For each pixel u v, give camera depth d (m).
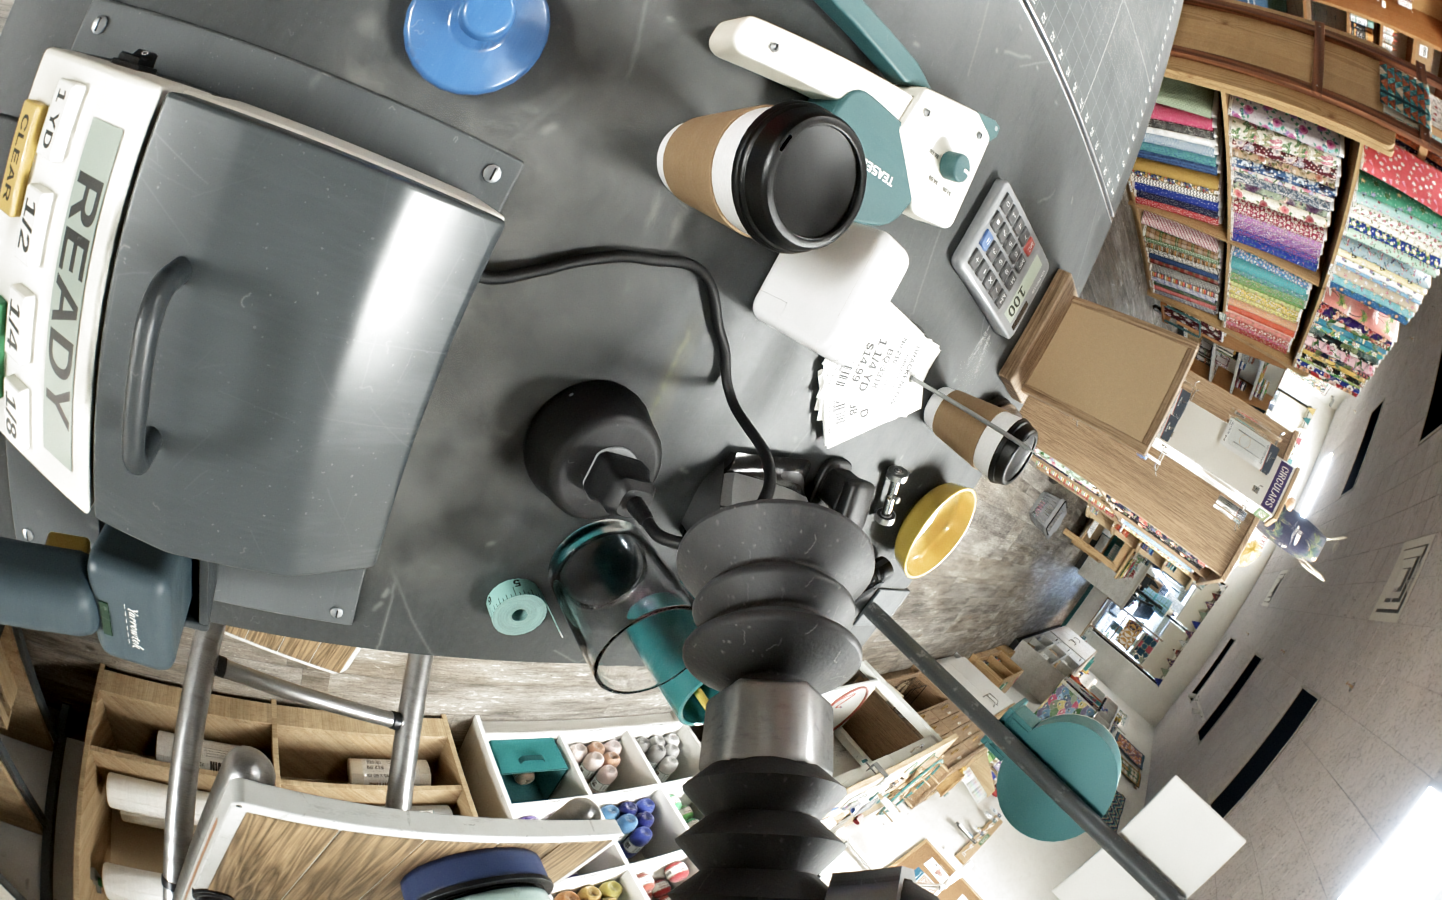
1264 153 1.294
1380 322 1.300
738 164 0.197
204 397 0.124
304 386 0.144
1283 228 1.539
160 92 0.083
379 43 0.178
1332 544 3.005
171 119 0.087
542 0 0.194
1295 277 1.759
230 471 0.139
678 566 0.069
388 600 0.317
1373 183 0.829
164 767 0.822
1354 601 1.907
